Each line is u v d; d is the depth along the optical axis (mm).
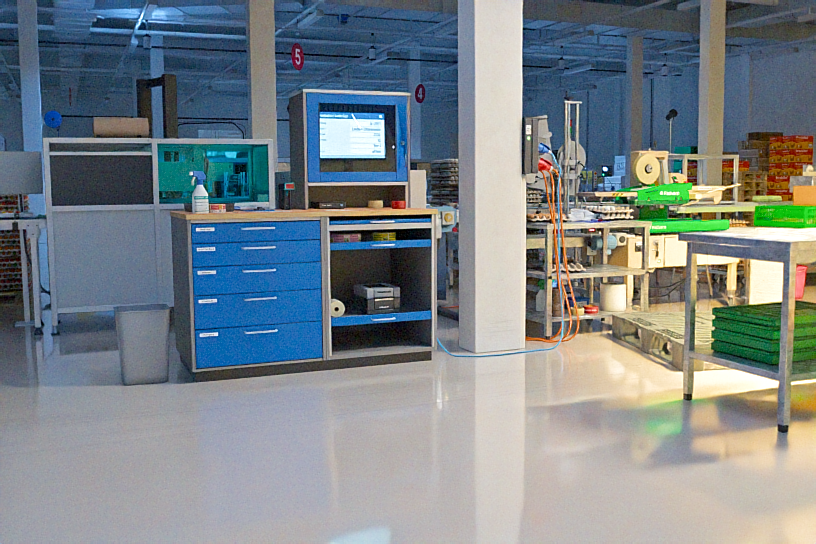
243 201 7347
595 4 19943
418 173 7300
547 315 5882
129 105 38339
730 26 19766
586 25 19645
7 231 7741
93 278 6367
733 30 21621
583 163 8161
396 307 5247
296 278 4844
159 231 6507
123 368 4634
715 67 14442
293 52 15327
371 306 5182
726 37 21764
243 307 4740
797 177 9481
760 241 3685
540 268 6359
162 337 4683
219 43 25152
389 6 17970
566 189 7877
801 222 7479
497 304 5494
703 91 14547
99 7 17925
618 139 32870
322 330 4936
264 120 11529
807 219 7456
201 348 4670
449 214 7360
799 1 19256
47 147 6142
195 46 24891
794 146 17088
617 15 18537
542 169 5563
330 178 5279
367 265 5797
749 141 22669
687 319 4194
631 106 21926
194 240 4602
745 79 26582
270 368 4873
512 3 5338
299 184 5337
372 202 5459
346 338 5525
